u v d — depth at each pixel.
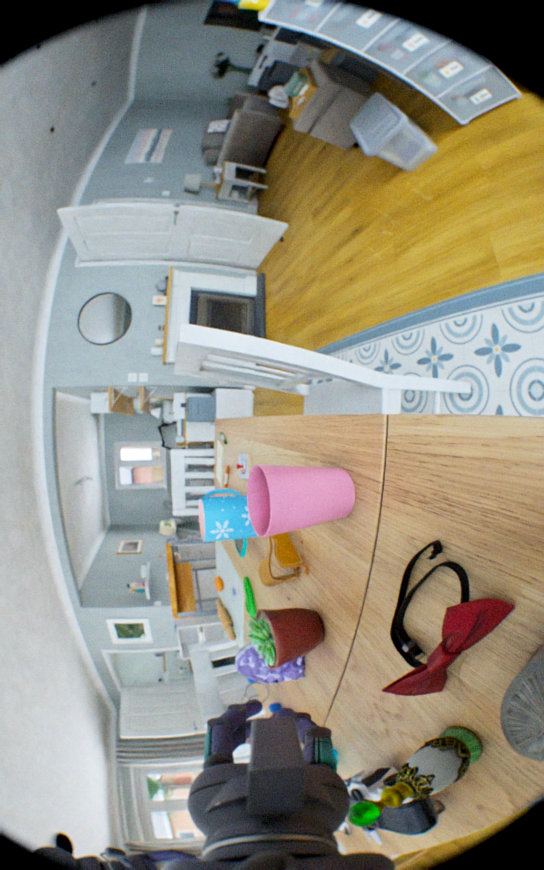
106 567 3.578
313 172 1.377
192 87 1.628
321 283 1.547
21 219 1.186
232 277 2.564
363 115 0.514
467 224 0.541
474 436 0.141
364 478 0.255
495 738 0.057
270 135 1.718
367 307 1.175
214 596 3.100
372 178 0.889
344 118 0.652
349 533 0.276
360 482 0.261
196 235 2.046
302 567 0.379
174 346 2.484
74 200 1.941
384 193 0.858
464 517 0.146
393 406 0.608
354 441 0.270
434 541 0.165
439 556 0.164
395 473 0.215
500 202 0.372
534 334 0.447
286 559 0.368
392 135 0.467
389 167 0.755
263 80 1.209
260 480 0.299
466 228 0.553
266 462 0.523
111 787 1.271
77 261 2.147
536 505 0.095
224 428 0.895
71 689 1.865
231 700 2.818
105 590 3.000
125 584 3.216
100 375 2.430
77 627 2.537
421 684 0.123
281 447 0.453
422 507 0.184
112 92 1.083
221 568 1.010
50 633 1.915
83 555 3.514
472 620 0.104
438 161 0.502
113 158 1.966
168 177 2.269
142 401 2.685
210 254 2.412
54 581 2.347
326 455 0.323
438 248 0.704
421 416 0.186
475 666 0.107
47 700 1.326
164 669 3.820
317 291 1.604
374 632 0.220
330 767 0.054
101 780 1.234
